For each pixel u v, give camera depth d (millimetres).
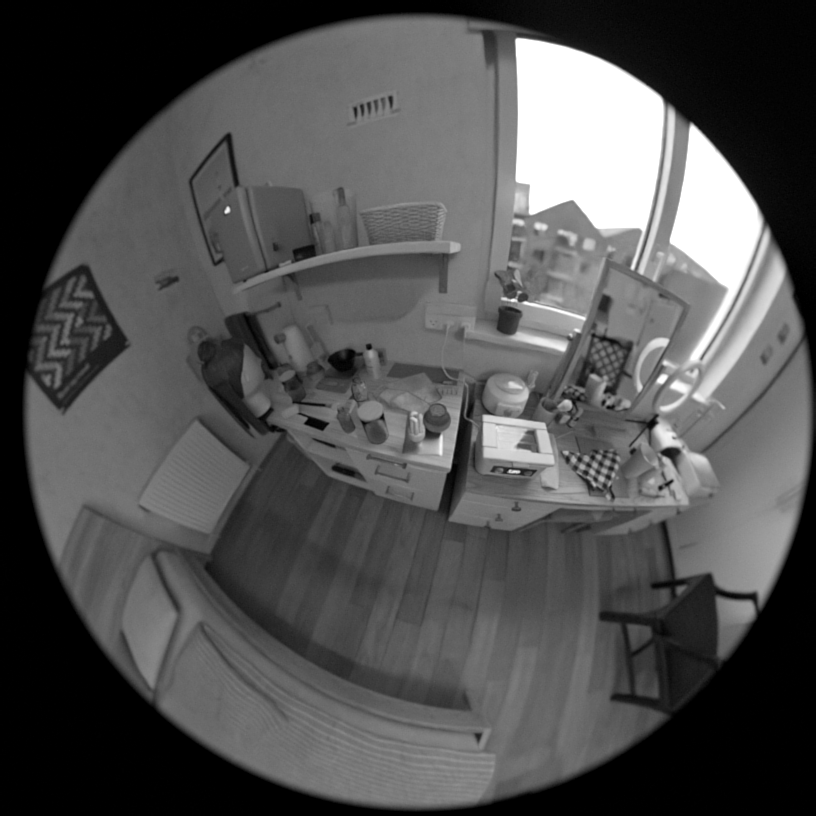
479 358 709
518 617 632
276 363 1008
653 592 427
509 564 851
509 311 575
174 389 601
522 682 352
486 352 682
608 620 422
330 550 934
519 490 465
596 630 440
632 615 316
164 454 538
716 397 306
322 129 179
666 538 630
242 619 411
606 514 594
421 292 578
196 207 279
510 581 783
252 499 1109
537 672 374
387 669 477
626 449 504
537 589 720
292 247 415
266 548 884
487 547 937
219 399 411
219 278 622
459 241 429
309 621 623
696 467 311
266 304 726
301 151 229
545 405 579
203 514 728
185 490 628
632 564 631
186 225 333
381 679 432
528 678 361
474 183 293
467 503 629
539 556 852
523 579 777
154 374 466
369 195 360
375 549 955
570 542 867
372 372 706
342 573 846
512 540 946
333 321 741
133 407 363
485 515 704
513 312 577
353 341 799
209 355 344
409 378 720
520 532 972
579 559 779
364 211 284
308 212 404
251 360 475
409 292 588
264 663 254
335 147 234
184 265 445
